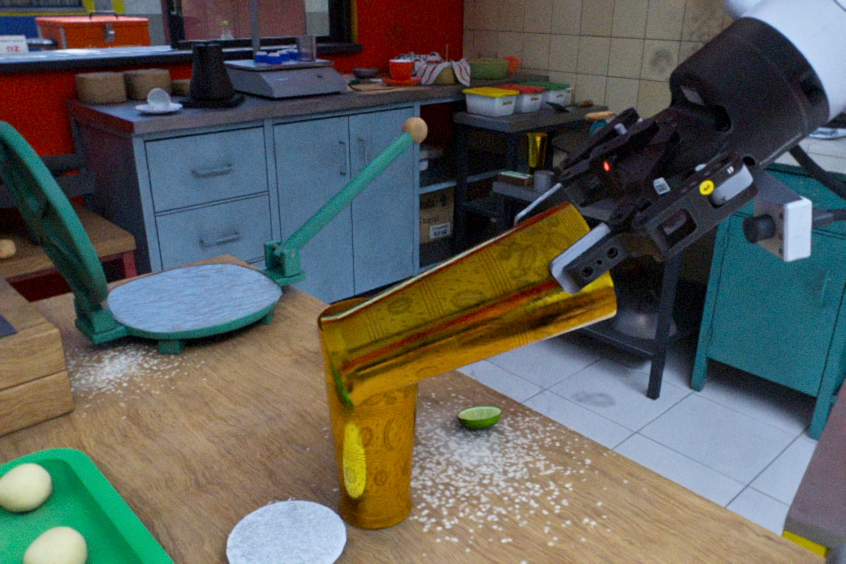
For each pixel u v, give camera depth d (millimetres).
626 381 2443
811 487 619
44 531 521
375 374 400
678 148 382
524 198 2480
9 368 623
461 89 2769
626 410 2273
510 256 397
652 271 2972
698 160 366
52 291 2480
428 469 598
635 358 2599
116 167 2177
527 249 396
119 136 2094
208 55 2163
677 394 2366
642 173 374
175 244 2165
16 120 2256
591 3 2906
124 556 490
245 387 720
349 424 493
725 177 341
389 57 3193
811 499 604
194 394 707
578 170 440
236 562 478
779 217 415
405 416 500
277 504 534
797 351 2096
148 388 717
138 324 776
